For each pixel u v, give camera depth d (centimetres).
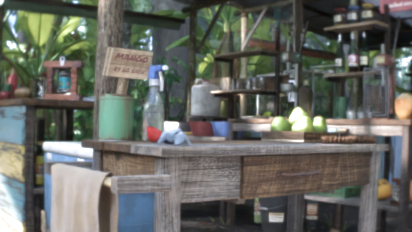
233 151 124.1
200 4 539.5
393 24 671.6
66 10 477.2
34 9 458.4
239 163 129.0
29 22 597.4
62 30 684.1
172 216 116.2
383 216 350.8
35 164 254.1
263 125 375.3
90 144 140.5
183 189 118.9
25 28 878.2
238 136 422.6
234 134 403.6
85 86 875.9
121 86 140.9
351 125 311.5
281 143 157.5
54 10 470.1
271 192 134.0
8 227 251.7
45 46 943.2
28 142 234.7
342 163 154.3
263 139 183.0
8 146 250.0
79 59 905.7
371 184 163.2
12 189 243.8
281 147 133.9
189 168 119.9
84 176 117.8
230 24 740.8
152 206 203.5
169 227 115.7
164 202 115.0
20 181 232.2
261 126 377.0
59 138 520.5
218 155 121.4
